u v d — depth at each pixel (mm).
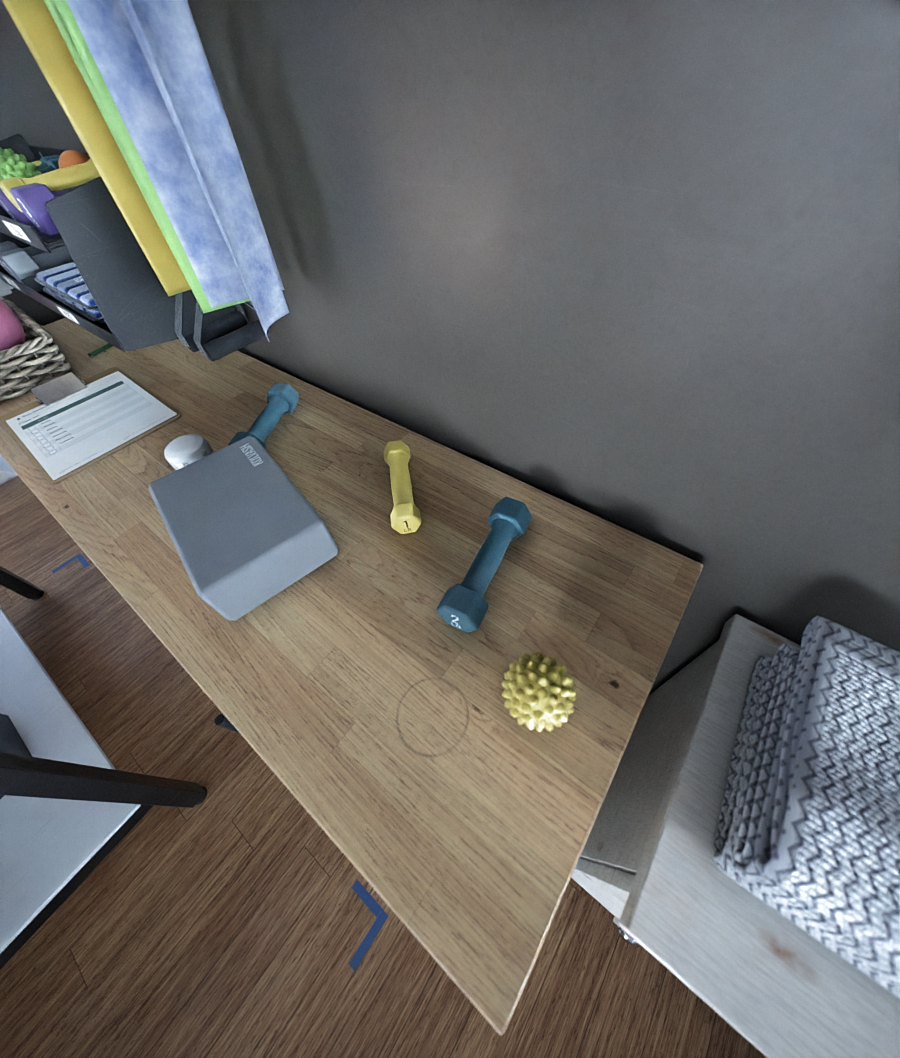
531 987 835
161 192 430
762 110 241
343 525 555
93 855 844
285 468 637
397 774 363
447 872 319
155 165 415
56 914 951
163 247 564
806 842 269
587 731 376
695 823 375
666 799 400
